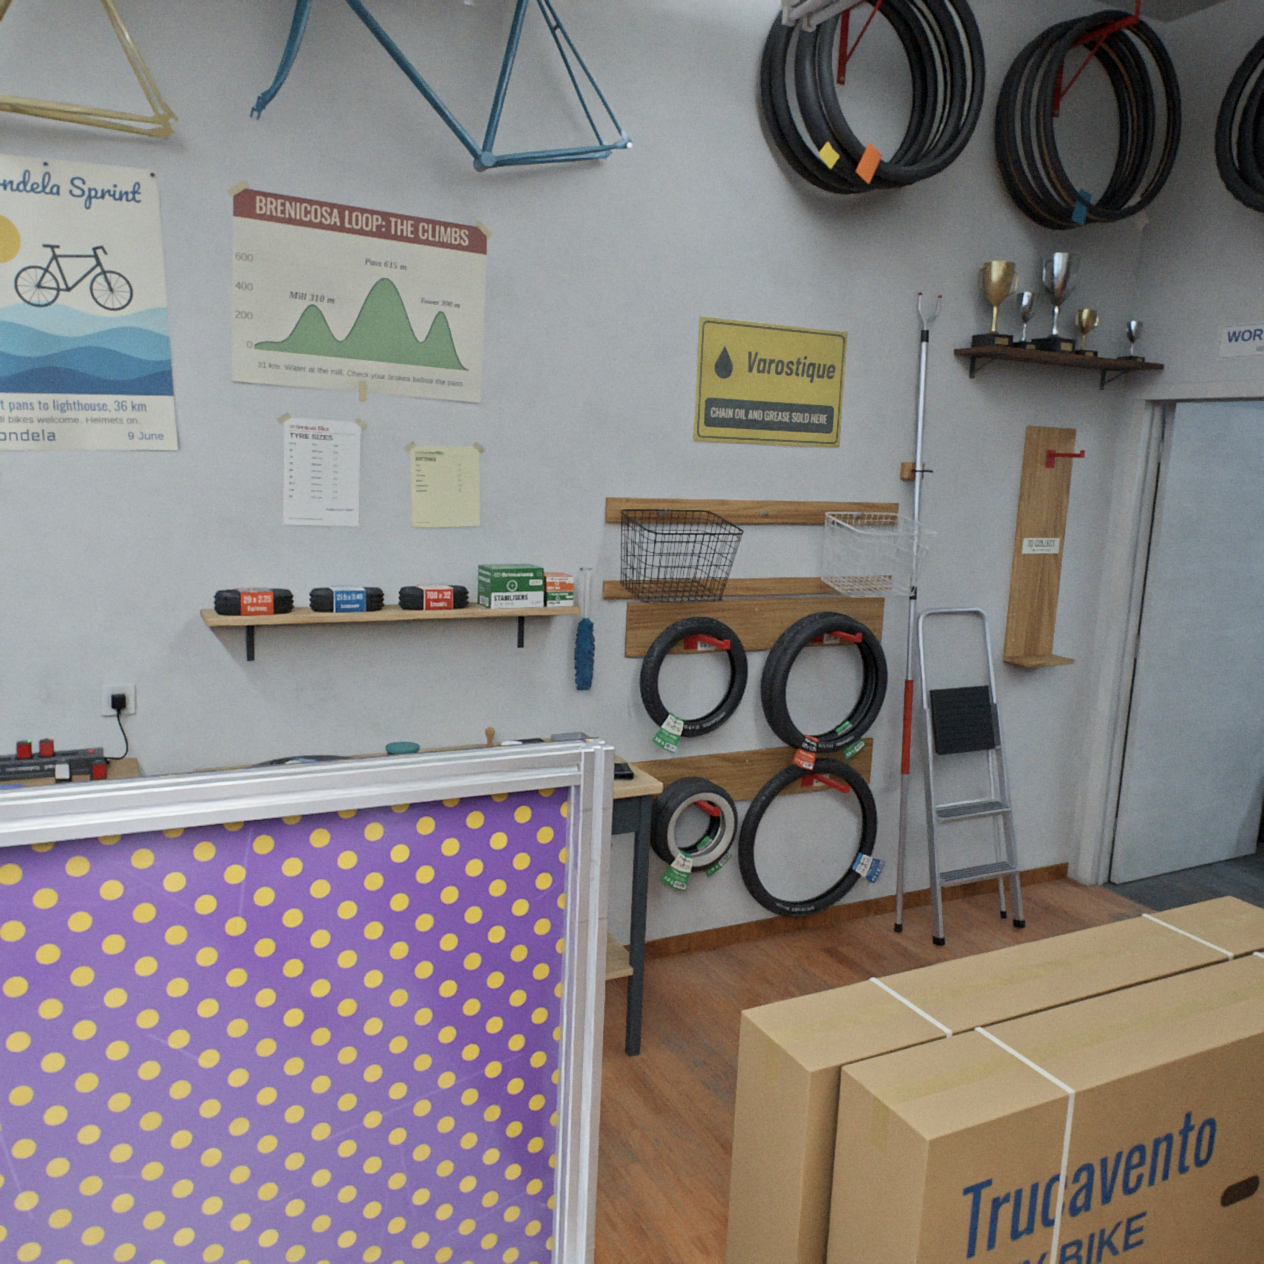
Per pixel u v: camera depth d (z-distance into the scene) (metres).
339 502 3.081
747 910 3.995
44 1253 1.065
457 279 3.128
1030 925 4.247
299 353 2.967
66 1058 1.043
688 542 3.582
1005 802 4.225
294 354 2.962
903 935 4.108
